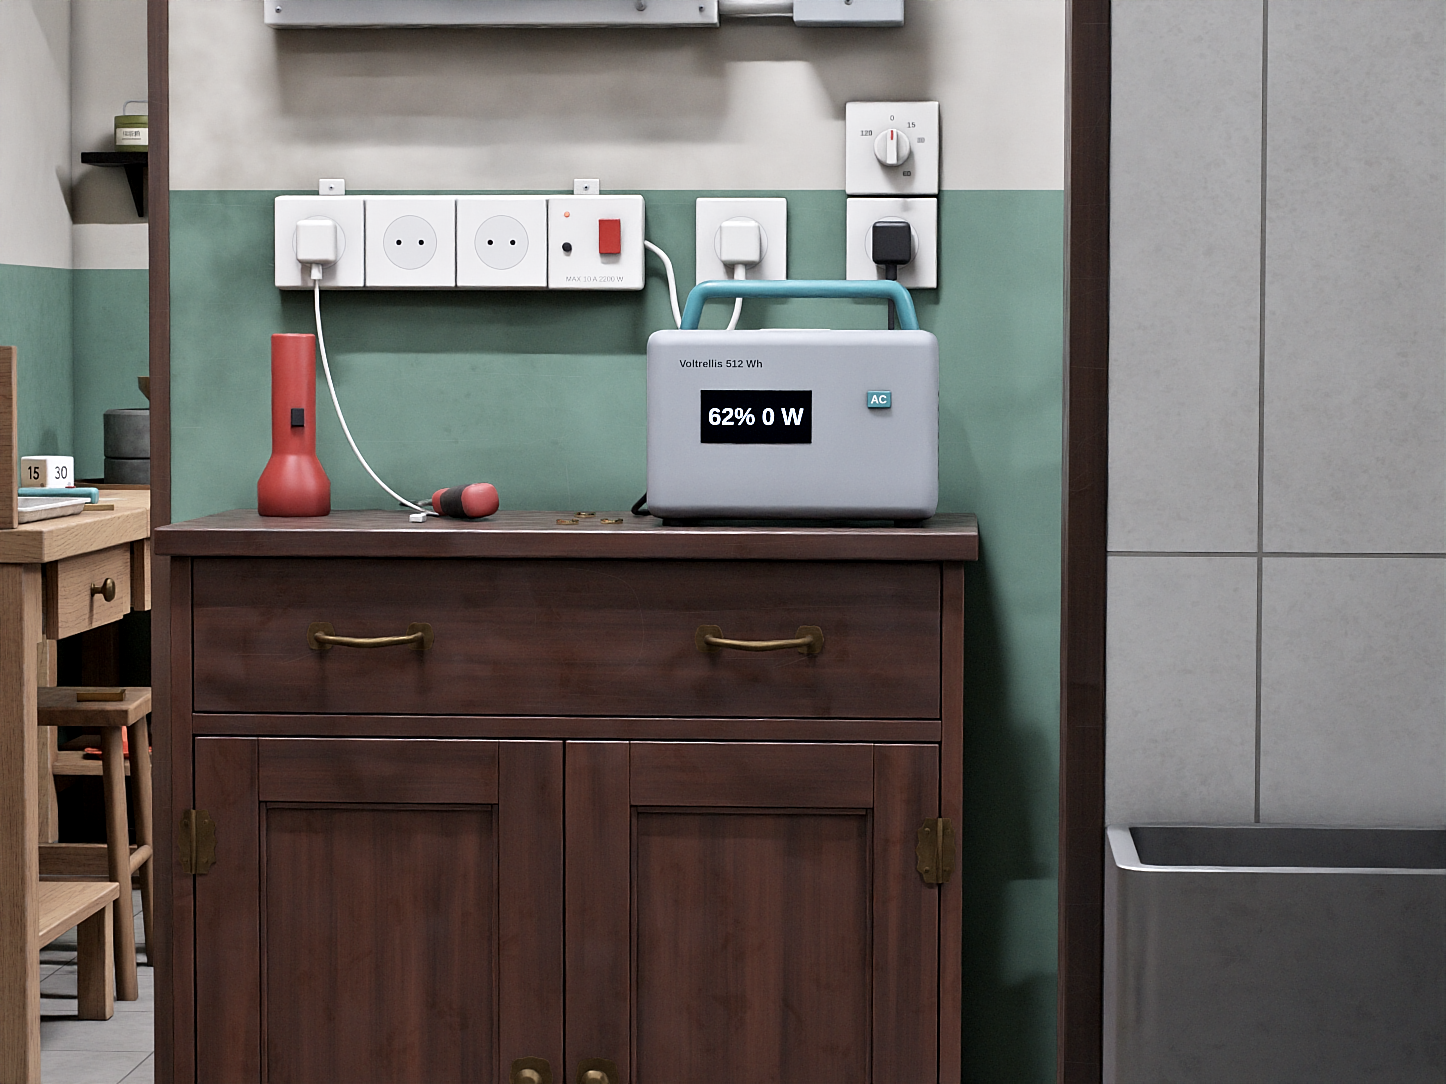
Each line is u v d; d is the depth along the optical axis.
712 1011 3.064
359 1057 3.086
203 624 3.067
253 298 3.381
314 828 3.077
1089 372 1.869
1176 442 1.871
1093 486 1.872
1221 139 1.861
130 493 5.775
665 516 3.086
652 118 3.347
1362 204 1.858
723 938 3.059
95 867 5.882
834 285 3.204
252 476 3.391
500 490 3.376
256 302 3.381
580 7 3.296
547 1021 3.066
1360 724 1.873
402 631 3.056
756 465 3.073
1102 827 1.882
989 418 3.342
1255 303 1.864
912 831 3.037
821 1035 3.059
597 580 3.042
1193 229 1.864
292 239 3.343
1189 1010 1.714
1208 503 1.871
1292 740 1.875
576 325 3.363
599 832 3.054
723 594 3.036
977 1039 3.375
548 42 3.350
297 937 3.084
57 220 7.229
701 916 3.060
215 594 3.065
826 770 3.039
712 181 3.347
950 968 3.041
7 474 4.696
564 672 3.049
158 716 3.406
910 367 3.060
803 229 3.344
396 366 3.376
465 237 3.333
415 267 3.337
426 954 3.077
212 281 3.383
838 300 3.345
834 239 3.342
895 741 3.355
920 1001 3.044
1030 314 3.334
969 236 3.334
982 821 3.363
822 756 3.038
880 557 3.014
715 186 3.347
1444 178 1.854
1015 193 3.329
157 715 3.406
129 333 7.356
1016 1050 3.373
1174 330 1.868
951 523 3.153
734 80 3.340
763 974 3.059
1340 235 1.859
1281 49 1.856
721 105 3.342
